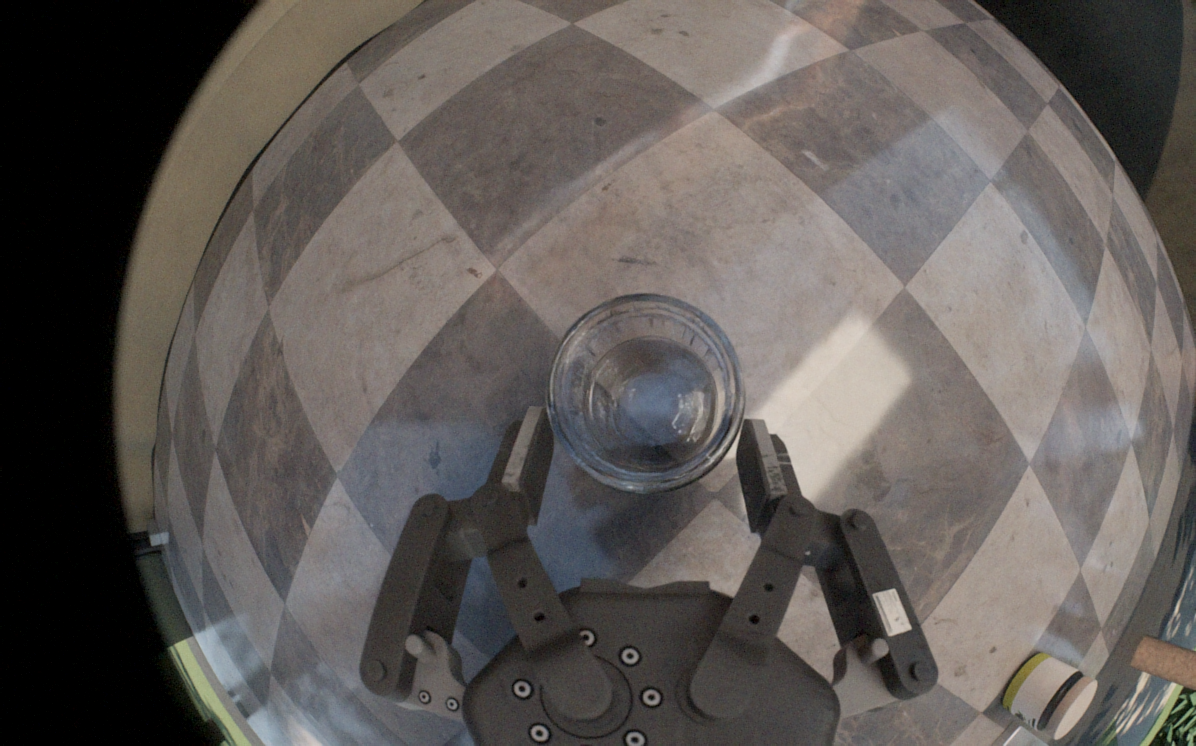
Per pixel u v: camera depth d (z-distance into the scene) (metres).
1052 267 0.264
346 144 0.160
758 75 0.223
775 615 0.076
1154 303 0.330
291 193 0.145
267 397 0.141
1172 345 0.343
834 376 0.214
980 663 0.225
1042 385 0.249
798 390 0.210
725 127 0.214
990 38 0.311
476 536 0.087
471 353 0.180
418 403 0.172
